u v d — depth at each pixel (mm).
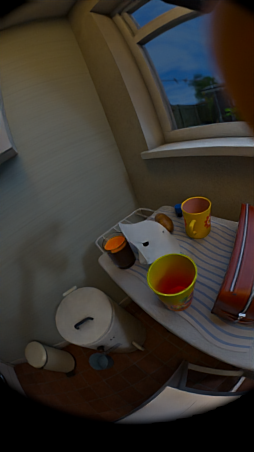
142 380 336
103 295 557
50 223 586
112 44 359
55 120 516
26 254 516
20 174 468
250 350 66
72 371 382
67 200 626
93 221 730
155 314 232
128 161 746
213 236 365
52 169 558
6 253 446
